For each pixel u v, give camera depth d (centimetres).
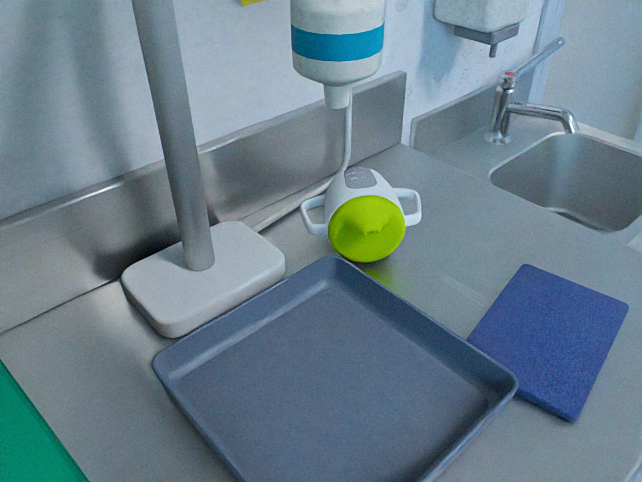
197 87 53.1
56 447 23.7
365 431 40.7
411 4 68.1
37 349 47.8
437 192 66.8
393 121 73.6
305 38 24.9
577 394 42.3
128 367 46.1
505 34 68.7
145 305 48.9
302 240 59.6
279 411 42.1
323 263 52.7
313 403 42.7
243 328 48.4
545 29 91.0
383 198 52.2
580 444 39.9
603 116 221.2
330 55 24.8
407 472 38.1
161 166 52.7
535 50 92.9
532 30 90.3
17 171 45.4
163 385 42.2
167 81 41.1
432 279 54.3
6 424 24.6
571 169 92.1
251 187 61.6
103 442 40.6
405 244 58.8
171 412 42.5
